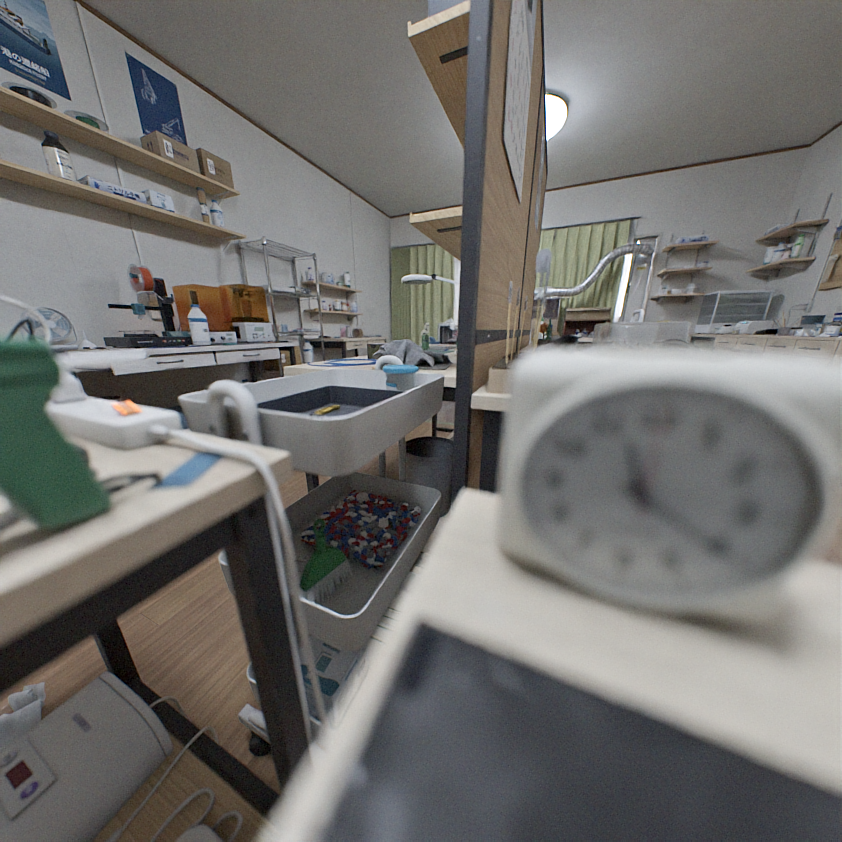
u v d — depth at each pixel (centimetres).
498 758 7.0
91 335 165.9
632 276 347.4
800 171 272.3
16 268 140.4
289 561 25.9
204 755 49.3
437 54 58.9
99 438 28.5
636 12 155.1
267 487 24.9
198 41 169.8
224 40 169.3
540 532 12.6
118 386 179.0
